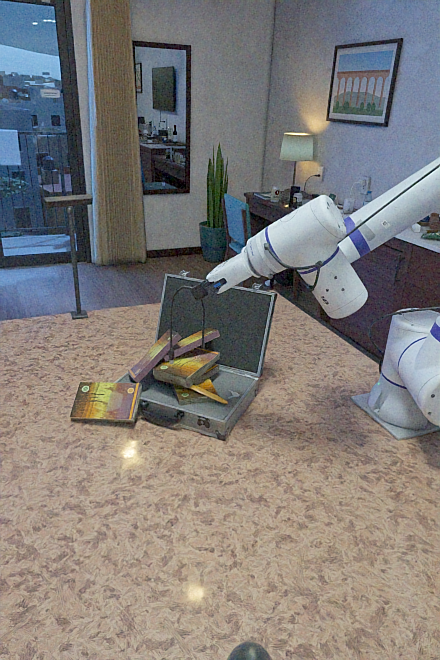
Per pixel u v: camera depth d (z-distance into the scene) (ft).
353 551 3.301
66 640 2.716
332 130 13.496
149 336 6.068
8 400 4.729
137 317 6.566
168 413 4.433
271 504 3.644
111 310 6.743
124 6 13.018
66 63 13.738
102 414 4.395
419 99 10.754
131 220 15.360
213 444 4.239
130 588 2.999
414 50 10.717
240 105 15.953
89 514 3.501
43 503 3.580
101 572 3.091
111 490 3.714
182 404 4.423
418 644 2.771
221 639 2.745
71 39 13.538
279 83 15.515
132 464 3.978
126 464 3.976
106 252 15.489
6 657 2.632
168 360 4.599
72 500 3.614
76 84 13.992
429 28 10.315
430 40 10.327
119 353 5.647
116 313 6.659
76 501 3.606
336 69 12.973
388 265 9.656
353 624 2.853
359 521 3.534
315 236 3.311
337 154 13.438
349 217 3.904
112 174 14.738
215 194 15.841
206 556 3.219
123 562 3.159
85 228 15.636
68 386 4.985
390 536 3.427
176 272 15.540
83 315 6.463
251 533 3.399
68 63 13.756
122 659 2.636
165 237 16.720
